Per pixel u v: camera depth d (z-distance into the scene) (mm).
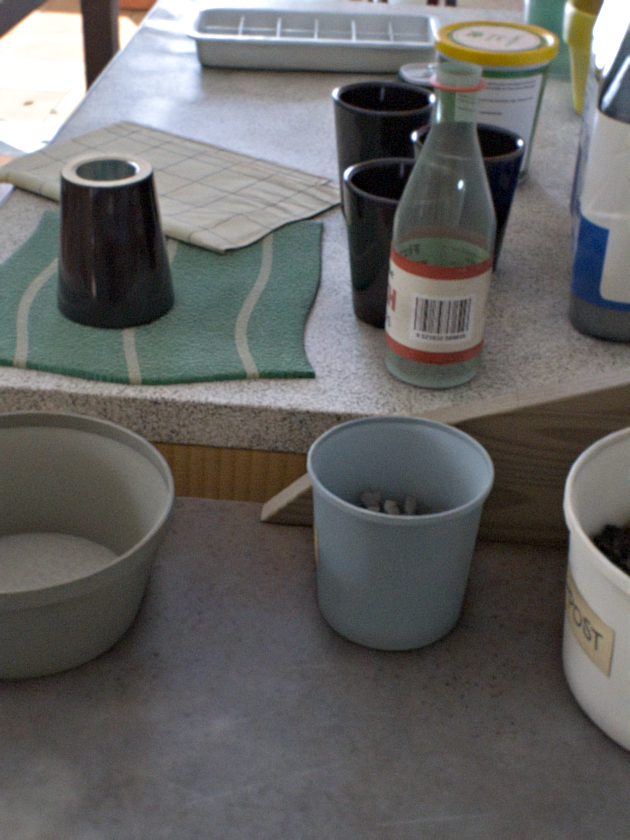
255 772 564
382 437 656
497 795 558
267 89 1240
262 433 756
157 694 603
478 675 620
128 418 760
